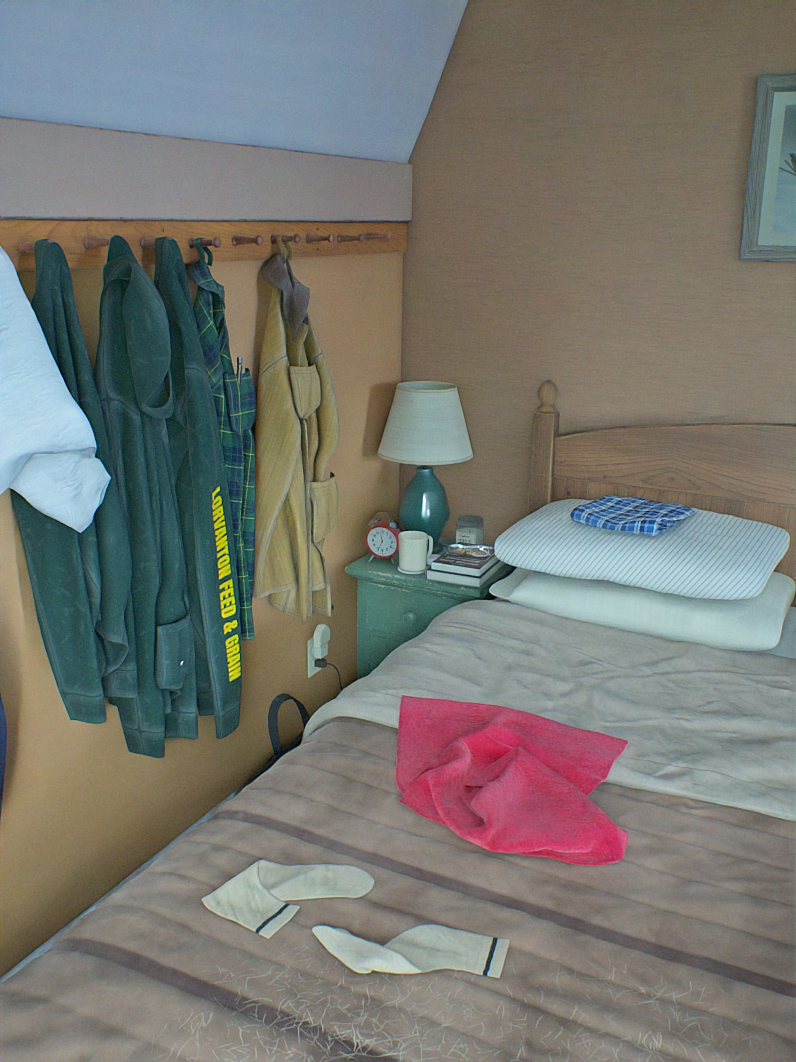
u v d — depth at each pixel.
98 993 1.271
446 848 1.612
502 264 2.995
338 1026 1.233
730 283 2.733
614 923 1.451
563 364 2.988
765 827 1.686
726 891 1.530
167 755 2.420
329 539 2.967
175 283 2.033
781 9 2.527
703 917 1.467
